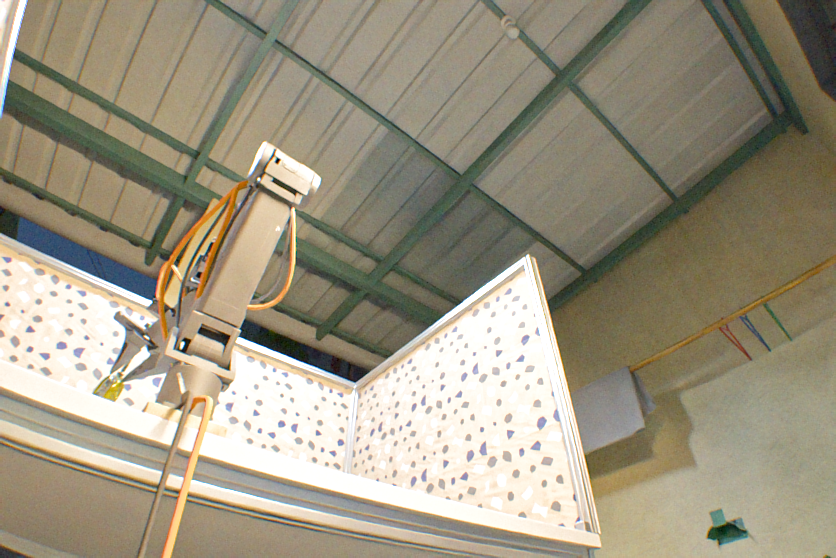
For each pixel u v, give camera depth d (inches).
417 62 83.25
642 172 103.47
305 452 54.77
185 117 85.66
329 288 120.10
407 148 95.16
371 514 19.54
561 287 126.73
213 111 85.56
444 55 83.43
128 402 44.30
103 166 90.27
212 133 83.71
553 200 106.79
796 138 94.06
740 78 89.04
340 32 78.55
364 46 80.46
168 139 86.81
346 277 110.18
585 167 101.45
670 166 102.88
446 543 21.21
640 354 104.26
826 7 77.98
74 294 46.01
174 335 19.57
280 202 23.47
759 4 65.28
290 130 90.04
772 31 69.15
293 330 123.52
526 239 114.04
